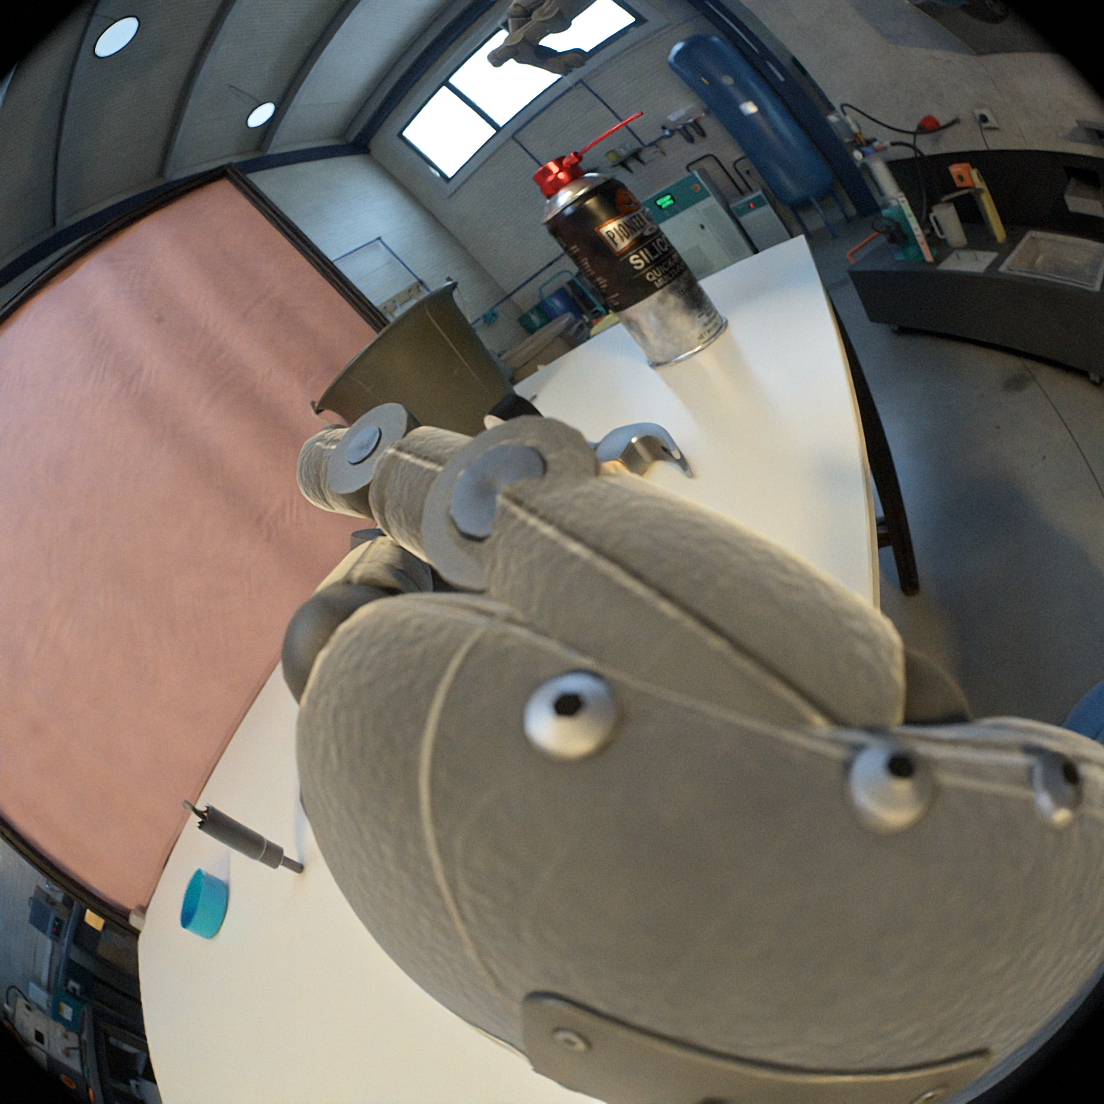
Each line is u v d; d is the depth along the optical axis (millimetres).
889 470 667
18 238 1080
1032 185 476
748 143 2374
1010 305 721
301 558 794
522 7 158
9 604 373
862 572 153
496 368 728
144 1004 195
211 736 612
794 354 296
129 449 573
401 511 64
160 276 606
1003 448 802
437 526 54
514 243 4529
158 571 603
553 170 342
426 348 622
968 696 598
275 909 230
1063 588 510
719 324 417
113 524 549
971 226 916
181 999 185
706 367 383
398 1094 84
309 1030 128
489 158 3730
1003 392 871
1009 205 621
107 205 1825
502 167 3787
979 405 935
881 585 918
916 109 689
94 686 481
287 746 426
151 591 588
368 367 602
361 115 3403
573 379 664
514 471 51
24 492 408
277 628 741
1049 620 514
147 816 482
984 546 738
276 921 219
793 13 644
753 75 1855
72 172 1119
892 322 1356
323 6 1350
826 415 228
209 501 677
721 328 414
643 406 413
